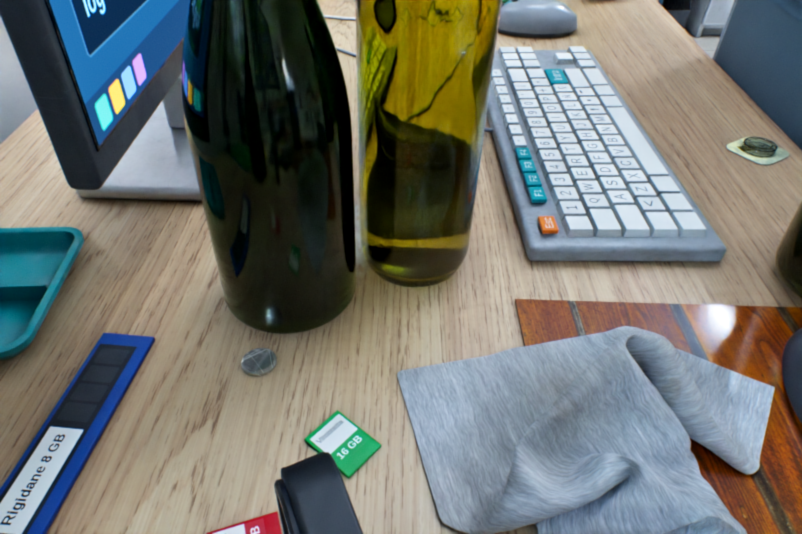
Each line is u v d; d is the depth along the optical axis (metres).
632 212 0.440
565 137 0.525
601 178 0.475
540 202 0.454
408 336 0.371
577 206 0.445
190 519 0.283
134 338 0.364
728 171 0.521
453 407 0.330
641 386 0.293
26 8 0.238
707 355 0.360
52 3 0.247
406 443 0.314
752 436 0.317
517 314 0.387
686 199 0.464
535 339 0.368
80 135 0.274
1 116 0.592
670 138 0.565
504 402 0.333
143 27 0.333
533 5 0.746
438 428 0.320
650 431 0.298
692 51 0.725
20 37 0.245
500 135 0.540
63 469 0.298
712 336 0.372
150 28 0.342
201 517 0.284
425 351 0.362
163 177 0.484
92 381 0.339
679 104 0.618
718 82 0.659
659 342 0.294
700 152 0.545
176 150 0.516
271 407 0.330
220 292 0.400
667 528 0.255
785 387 0.340
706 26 2.768
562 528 0.272
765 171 0.522
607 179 0.474
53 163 0.520
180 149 0.518
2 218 0.459
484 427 0.320
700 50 0.727
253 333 0.372
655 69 0.685
